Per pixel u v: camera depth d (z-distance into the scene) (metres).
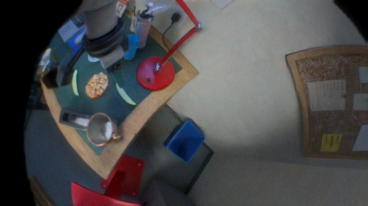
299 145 0.471
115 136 0.225
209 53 0.366
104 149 0.248
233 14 0.177
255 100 0.452
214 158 1.325
